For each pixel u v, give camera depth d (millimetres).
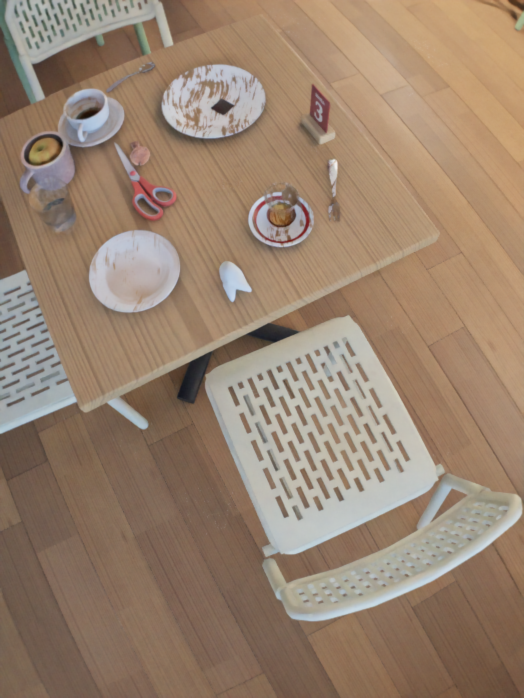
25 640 1468
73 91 1184
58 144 1040
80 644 1466
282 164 1094
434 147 2024
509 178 1975
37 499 1613
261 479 1185
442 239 1886
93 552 1559
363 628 1473
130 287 1000
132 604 1507
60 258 1033
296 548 1137
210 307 991
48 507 1605
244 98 1148
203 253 1028
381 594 808
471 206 1932
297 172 1087
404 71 2167
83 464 1649
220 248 1031
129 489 1622
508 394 1694
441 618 1473
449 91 2128
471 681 1405
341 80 2148
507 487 1596
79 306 998
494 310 1793
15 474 1640
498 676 1405
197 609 1502
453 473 1617
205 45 1222
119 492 1619
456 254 1865
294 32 2256
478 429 1660
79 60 2234
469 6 2331
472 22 2288
